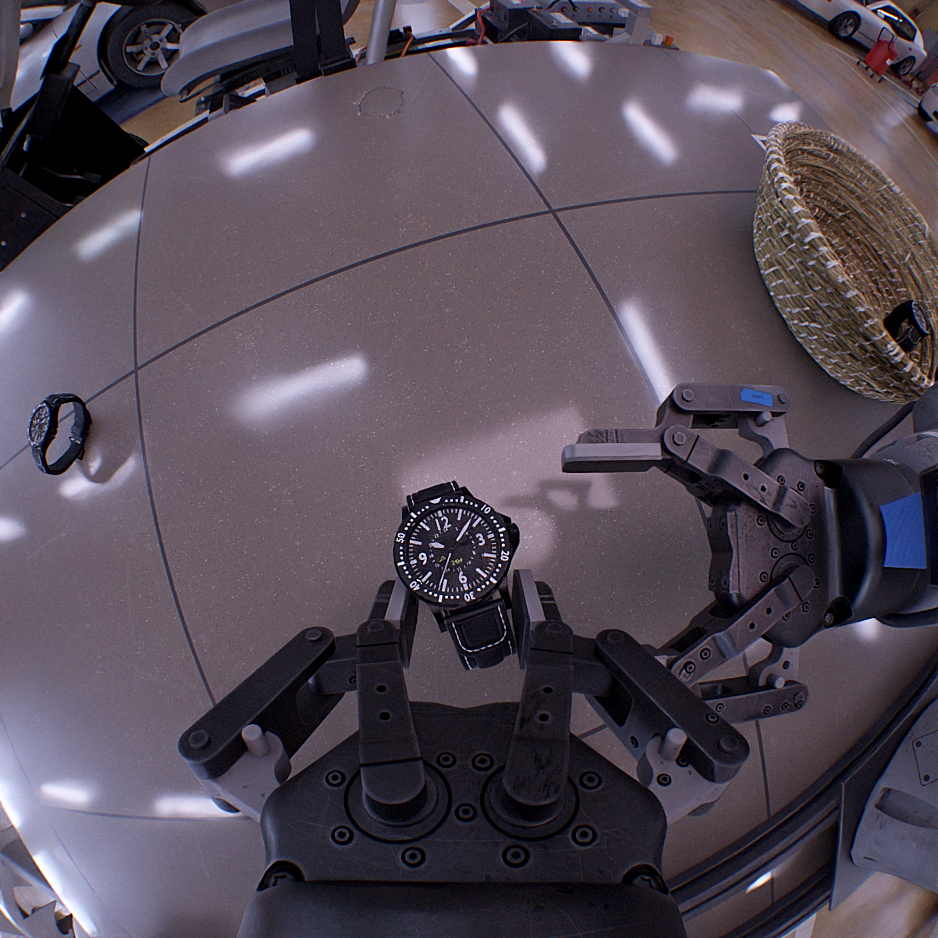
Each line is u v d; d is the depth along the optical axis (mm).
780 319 323
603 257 326
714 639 123
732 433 302
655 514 291
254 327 312
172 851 228
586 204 337
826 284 222
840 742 252
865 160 242
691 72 405
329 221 331
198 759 63
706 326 318
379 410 301
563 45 401
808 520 119
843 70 1811
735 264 331
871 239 302
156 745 251
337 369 306
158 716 256
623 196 341
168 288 321
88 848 214
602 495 293
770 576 125
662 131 365
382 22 431
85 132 623
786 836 204
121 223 340
